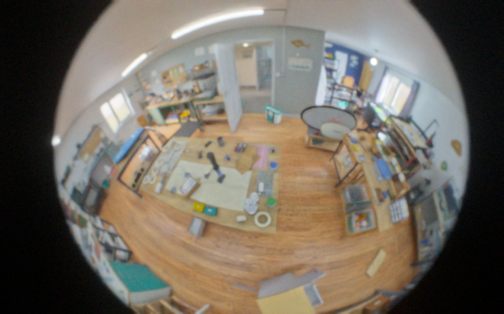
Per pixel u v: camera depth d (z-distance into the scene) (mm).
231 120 2585
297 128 2860
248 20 1210
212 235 1270
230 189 930
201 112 3301
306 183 1828
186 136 2356
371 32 561
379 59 1878
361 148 1316
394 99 1945
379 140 1933
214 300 512
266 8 744
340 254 933
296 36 1682
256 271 927
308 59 2019
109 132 1659
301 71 2265
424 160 563
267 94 4493
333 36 1641
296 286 503
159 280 443
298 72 2297
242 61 4588
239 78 5255
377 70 2290
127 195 1442
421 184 847
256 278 850
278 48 1957
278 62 2201
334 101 4185
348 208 1196
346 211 1210
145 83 2588
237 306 484
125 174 1840
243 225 724
